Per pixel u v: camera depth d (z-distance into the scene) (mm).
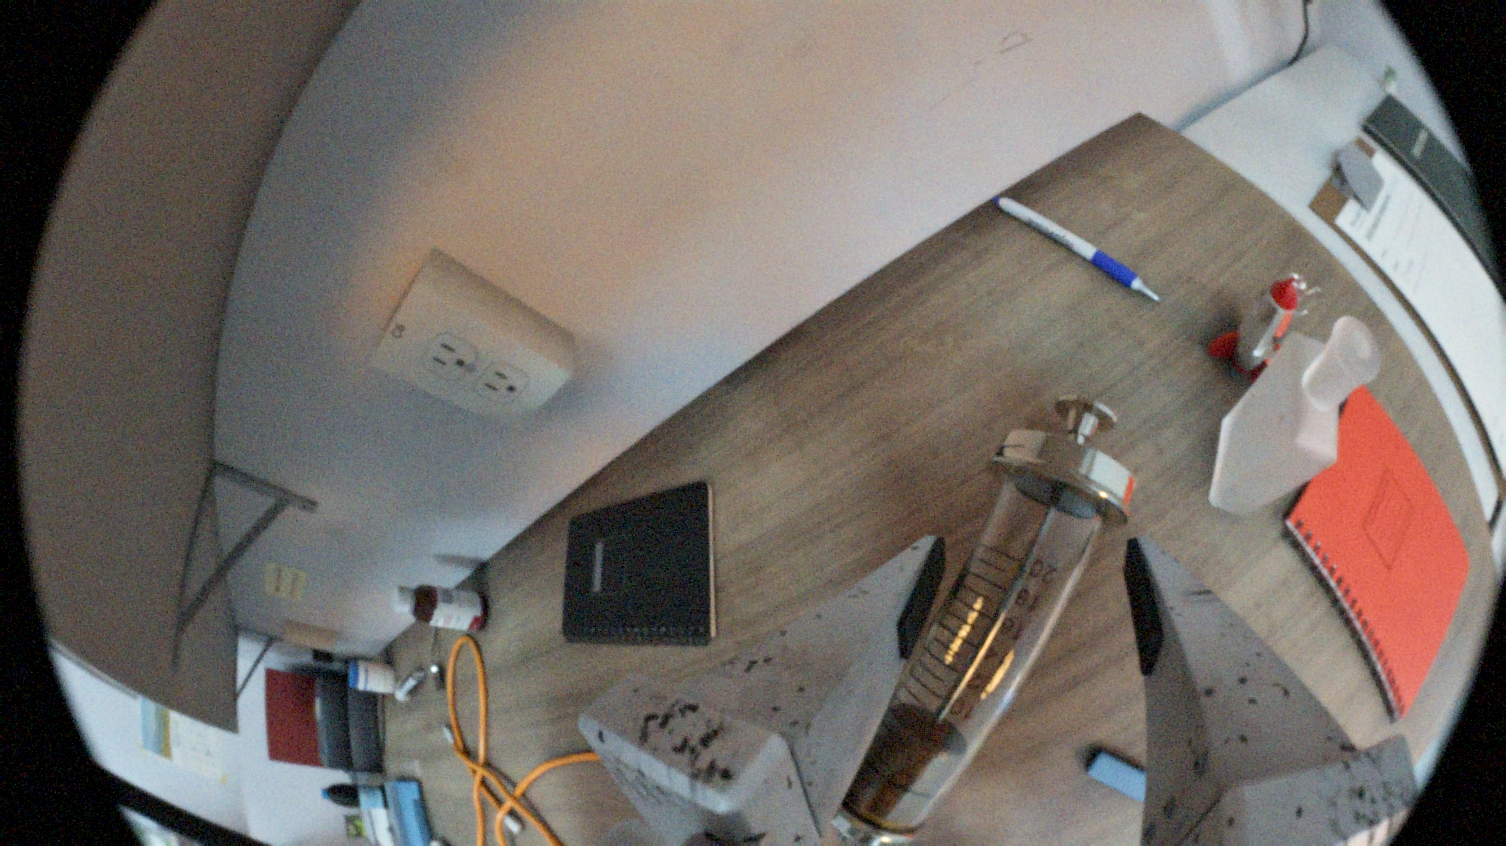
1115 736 138
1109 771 127
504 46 134
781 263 299
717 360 356
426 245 196
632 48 159
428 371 219
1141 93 224
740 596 283
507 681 383
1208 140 207
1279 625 105
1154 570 56
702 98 192
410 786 425
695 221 253
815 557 266
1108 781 124
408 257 196
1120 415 197
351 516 340
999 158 267
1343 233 115
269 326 171
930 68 202
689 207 244
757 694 51
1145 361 196
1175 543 158
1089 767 134
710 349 344
